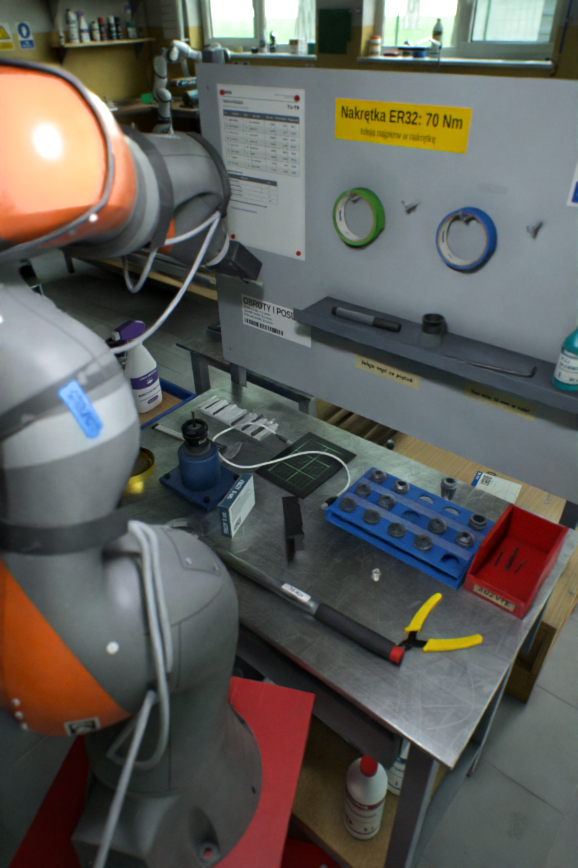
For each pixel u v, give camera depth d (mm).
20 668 494
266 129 1079
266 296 1287
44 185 395
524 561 1006
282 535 1076
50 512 471
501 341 982
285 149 1074
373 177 989
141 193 591
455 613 931
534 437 1029
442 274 993
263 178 1137
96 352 479
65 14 5609
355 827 1260
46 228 422
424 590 969
